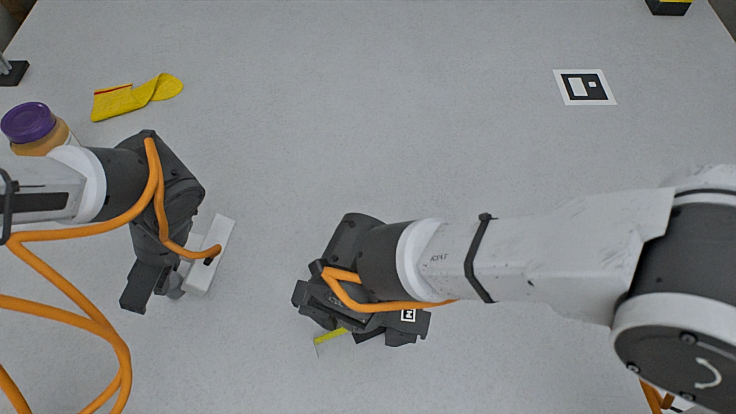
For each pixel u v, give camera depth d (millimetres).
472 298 302
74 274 657
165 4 1006
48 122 665
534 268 243
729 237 199
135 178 376
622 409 564
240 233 696
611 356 600
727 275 189
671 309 186
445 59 912
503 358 598
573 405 567
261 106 839
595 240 228
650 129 816
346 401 568
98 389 573
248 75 883
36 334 609
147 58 909
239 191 737
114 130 806
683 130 816
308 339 610
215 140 795
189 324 619
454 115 830
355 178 753
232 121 819
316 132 806
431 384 580
